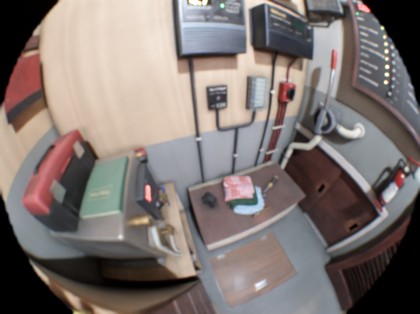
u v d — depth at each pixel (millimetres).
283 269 560
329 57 380
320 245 608
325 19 237
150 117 503
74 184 244
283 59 504
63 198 174
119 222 233
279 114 726
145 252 293
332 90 461
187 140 634
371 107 248
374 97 191
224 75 493
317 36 369
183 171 753
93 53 252
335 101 467
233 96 567
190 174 787
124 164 369
